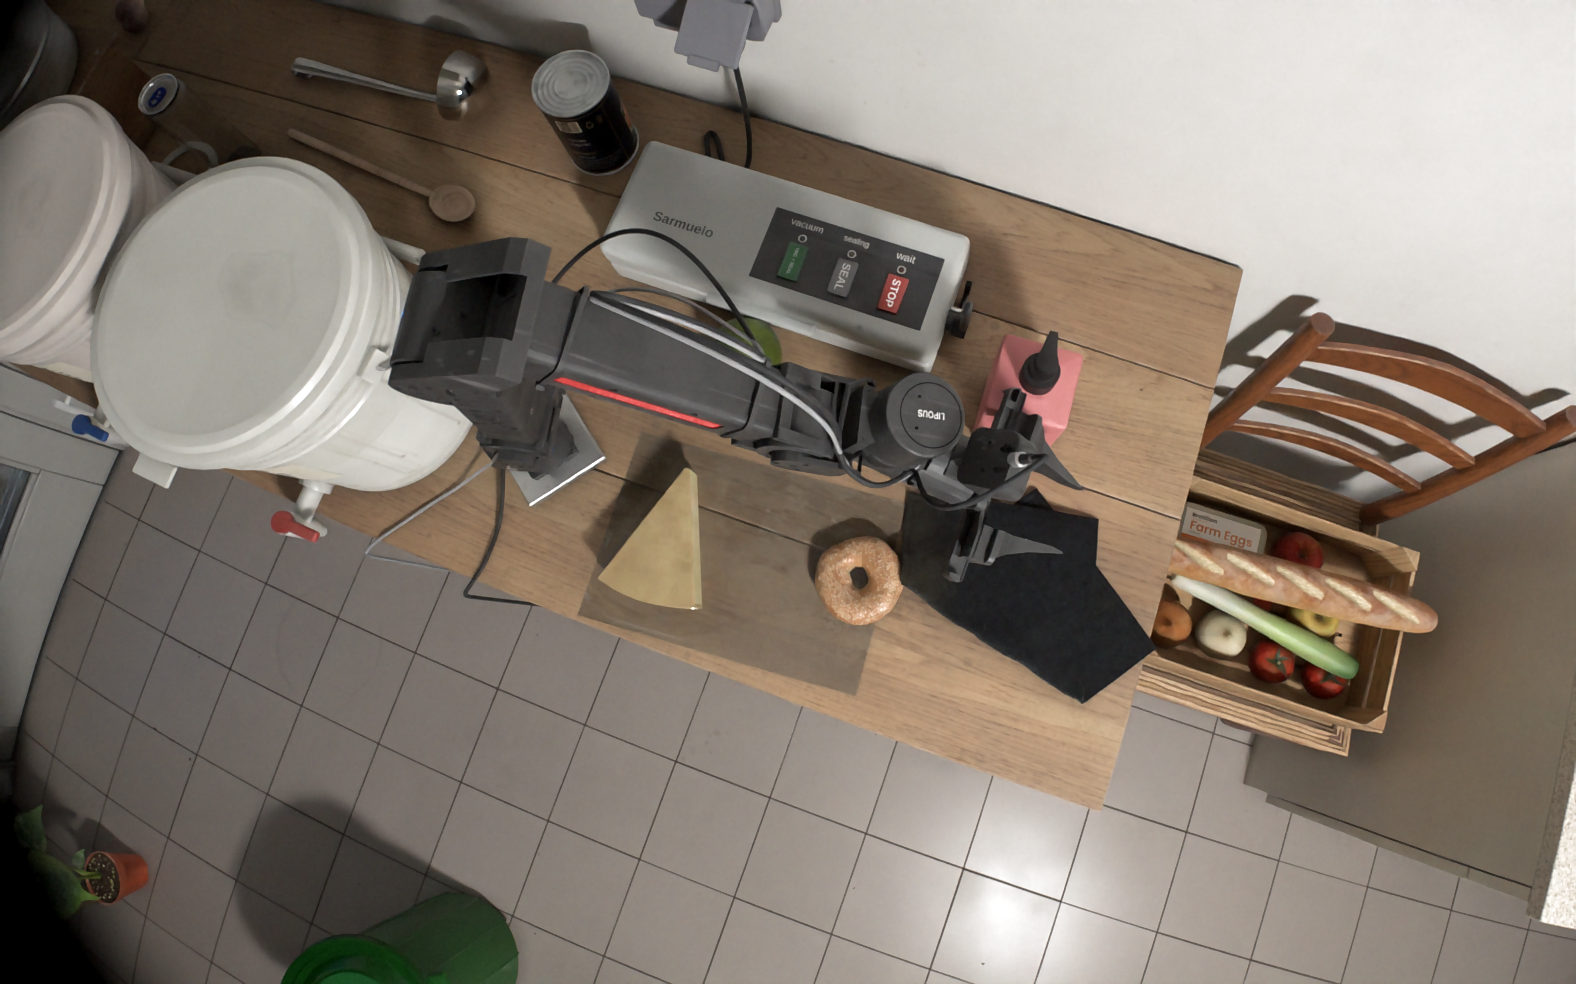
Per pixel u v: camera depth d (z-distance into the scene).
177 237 0.653
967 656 0.830
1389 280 0.864
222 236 0.653
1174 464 0.879
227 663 1.685
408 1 0.988
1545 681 0.928
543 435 0.735
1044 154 0.877
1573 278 0.741
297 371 0.622
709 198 0.866
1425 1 0.540
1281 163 0.759
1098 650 0.826
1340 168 0.735
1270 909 1.568
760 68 0.901
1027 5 0.687
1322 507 1.317
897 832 1.612
